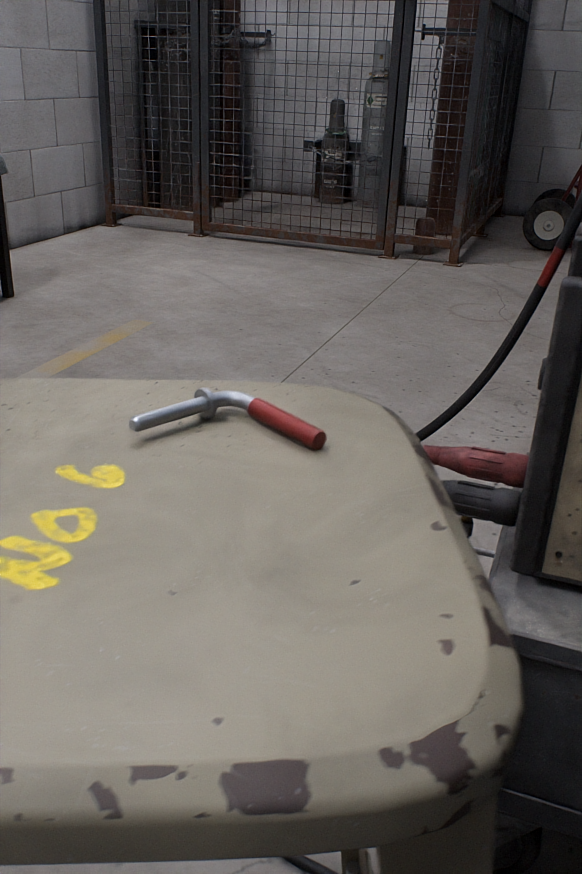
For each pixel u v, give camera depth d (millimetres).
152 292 3004
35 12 3442
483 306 2995
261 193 5385
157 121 4520
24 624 289
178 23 4053
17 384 489
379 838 235
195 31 3616
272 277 3282
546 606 749
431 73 4785
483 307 2983
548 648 678
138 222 4273
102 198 4156
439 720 249
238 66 4722
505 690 267
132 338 2503
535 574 771
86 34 3789
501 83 3958
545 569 765
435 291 3172
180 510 366
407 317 2826
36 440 427
